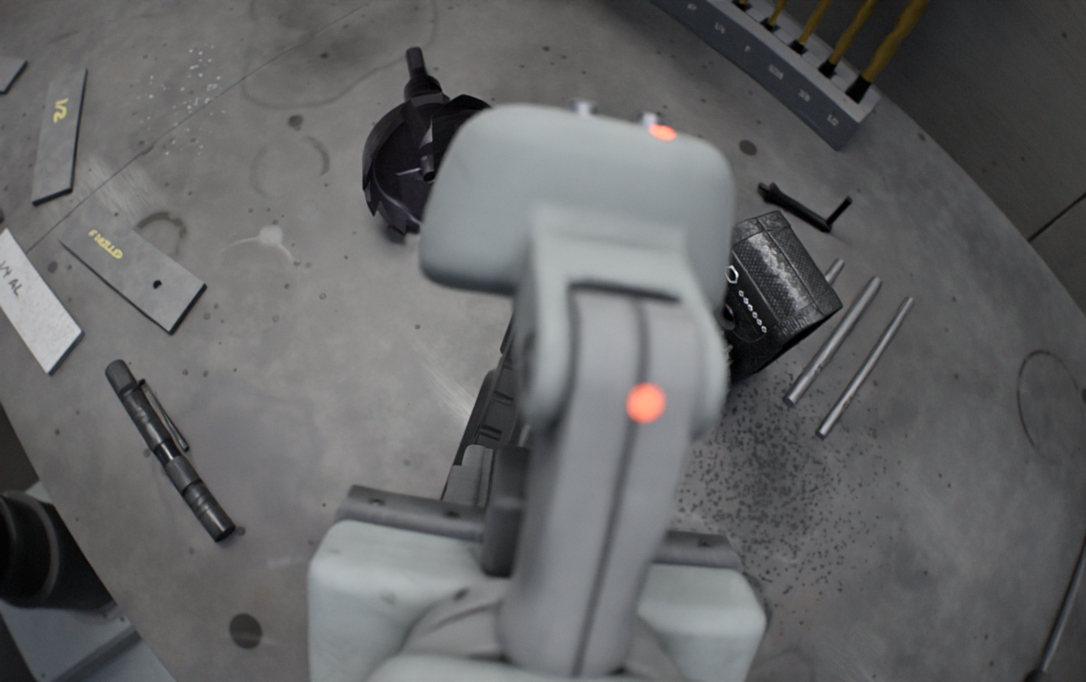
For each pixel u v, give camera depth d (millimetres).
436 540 164
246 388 369
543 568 101
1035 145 470
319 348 384
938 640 361
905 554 381
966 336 450
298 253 403
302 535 344
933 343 443
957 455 412
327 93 451
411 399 380
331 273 402
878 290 452
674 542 184
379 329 393
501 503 148
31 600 634
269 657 315
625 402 94
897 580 374
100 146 414
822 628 358
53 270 375
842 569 374
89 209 388
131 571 318
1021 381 444
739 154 477
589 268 110
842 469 398
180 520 335
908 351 437
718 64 511
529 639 104
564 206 119
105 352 362
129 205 400
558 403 96
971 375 438
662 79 495
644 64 499
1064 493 414
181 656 306
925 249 474
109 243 381
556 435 100
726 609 150
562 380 94
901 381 427
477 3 502
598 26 509
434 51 477
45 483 325
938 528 391
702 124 483
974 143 527
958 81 499
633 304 101
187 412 358
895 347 436
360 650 146
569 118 119
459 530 173
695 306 108
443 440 374
